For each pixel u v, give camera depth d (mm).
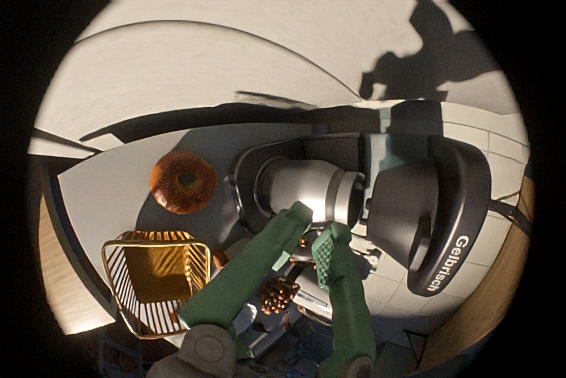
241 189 241
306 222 88
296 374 952
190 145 199
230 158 254
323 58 106
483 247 115
